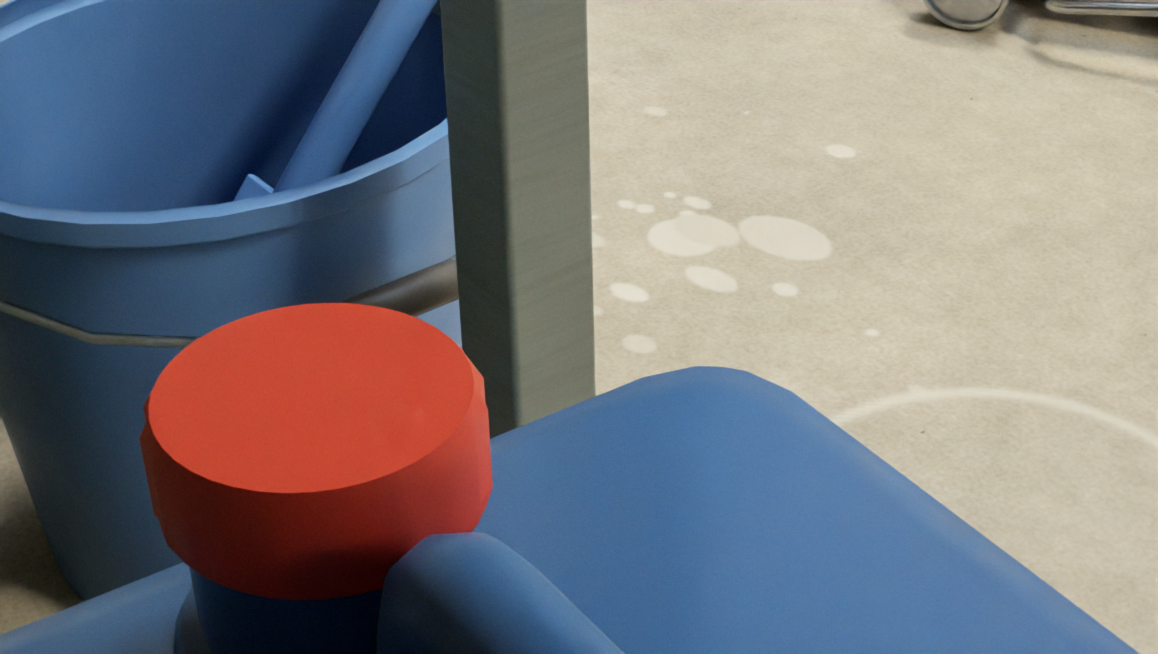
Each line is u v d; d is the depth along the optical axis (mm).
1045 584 354
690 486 371
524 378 775
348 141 965
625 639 336
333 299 845
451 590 272
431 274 845
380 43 955
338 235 827
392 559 300
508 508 366
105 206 1052
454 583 273
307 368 317
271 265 818
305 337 324
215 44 1040
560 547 357
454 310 926
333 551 295
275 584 299
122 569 935
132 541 916
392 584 285
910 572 349
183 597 346
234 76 1050
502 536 359
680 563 352
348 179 808
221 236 792
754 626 338
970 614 339
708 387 400
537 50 704
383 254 852
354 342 323
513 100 708
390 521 296
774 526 360
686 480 372
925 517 365
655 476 374
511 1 686
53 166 1019
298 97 1053
